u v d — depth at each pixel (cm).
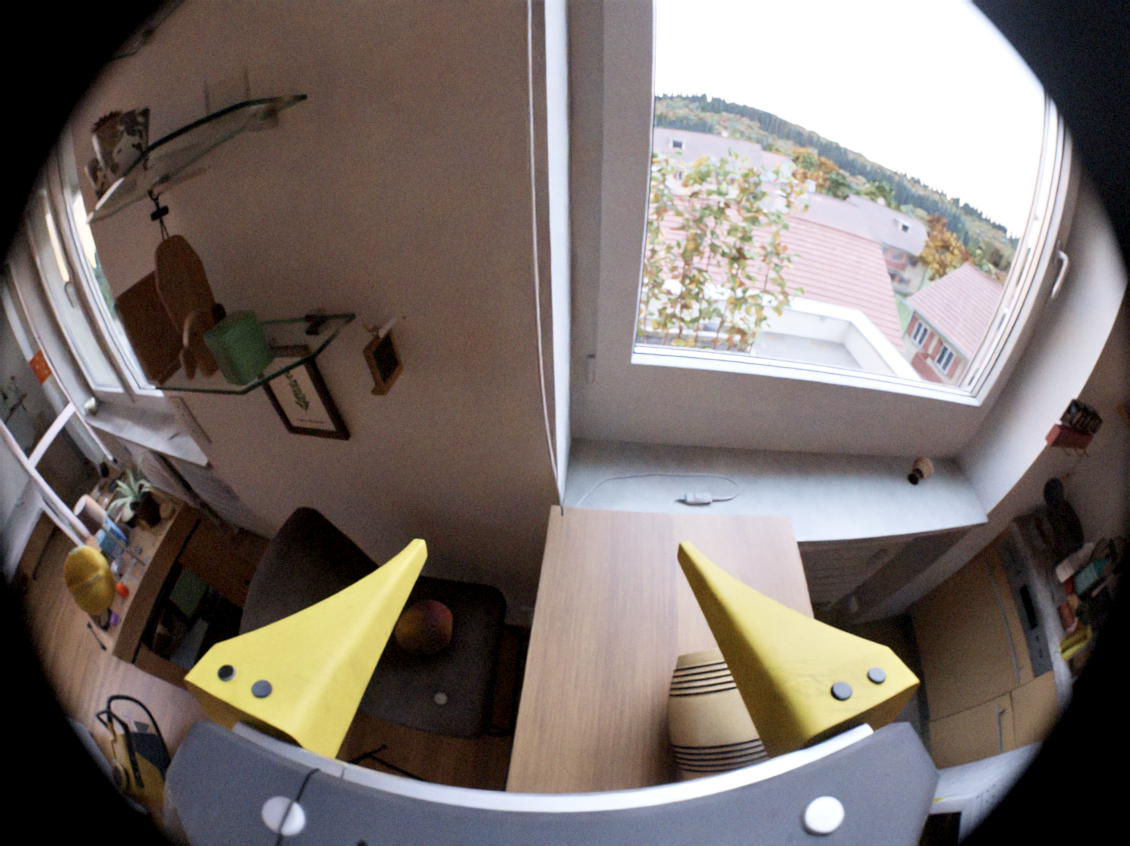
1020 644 43.1
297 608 60.2
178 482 142.5
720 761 25.4
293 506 93.4
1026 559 53.3
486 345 48.2
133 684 73.3
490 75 25.8
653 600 52.6
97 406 113.1
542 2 20.0
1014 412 55.7
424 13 20.3
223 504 135.3
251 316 32.9
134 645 52.6
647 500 80.0
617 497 80.8
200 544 98.0
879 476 80.5
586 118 46.1
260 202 34.4
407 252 39.9
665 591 53.6
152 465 133.4
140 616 60.0
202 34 13.6
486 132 30.0
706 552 58.2
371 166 32.4
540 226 36.9
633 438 92.1
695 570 9.6
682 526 62.3
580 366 79.2
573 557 58.6
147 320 31.7
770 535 59.5
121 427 98.2
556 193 38.7
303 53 21.3
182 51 14.0
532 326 45.6
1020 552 57.2
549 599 53.3
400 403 57.4
